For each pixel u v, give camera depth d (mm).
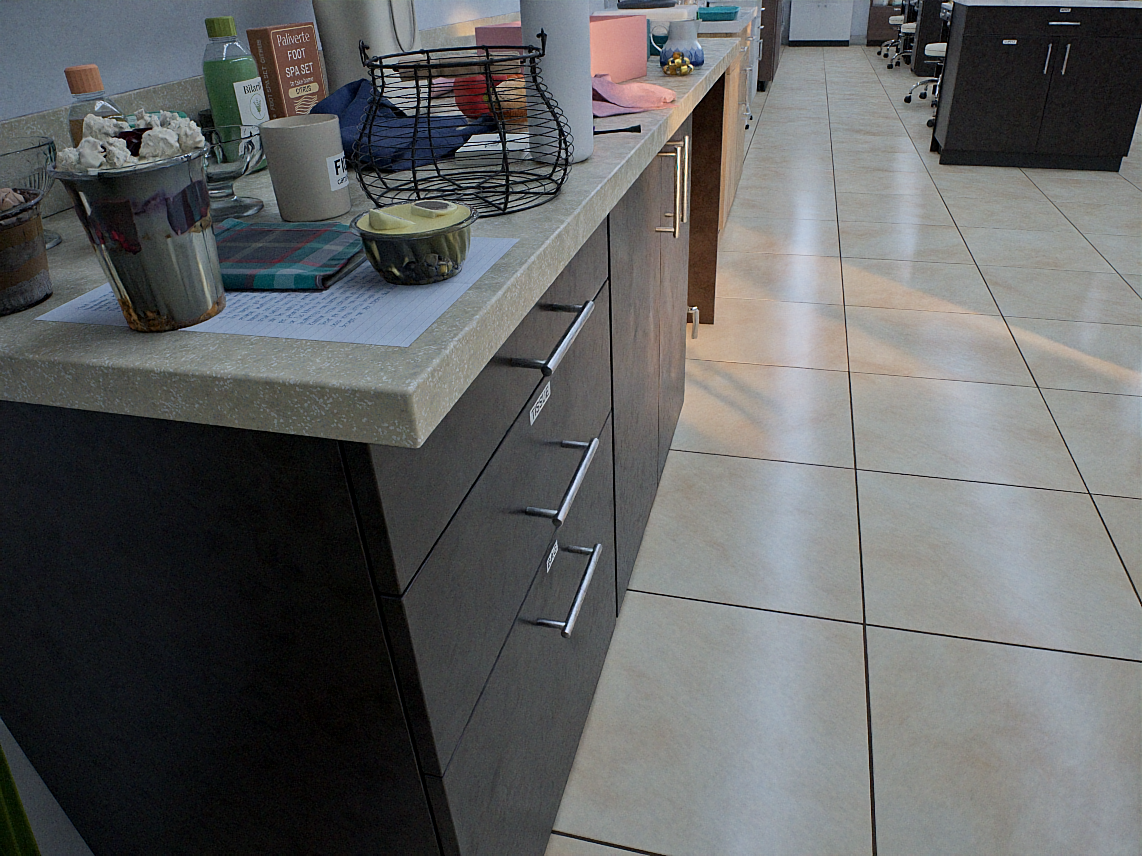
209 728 683
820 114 6122
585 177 806
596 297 973
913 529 1689
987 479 1833
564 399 872
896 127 5573
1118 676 1314
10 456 556
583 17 792
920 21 7627
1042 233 3393
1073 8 3920
